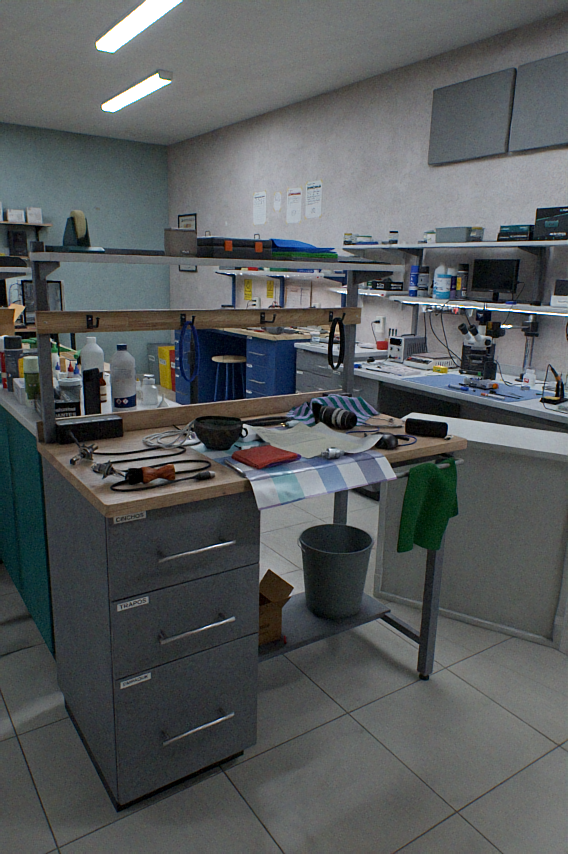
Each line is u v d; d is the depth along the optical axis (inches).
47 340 68.67
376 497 155.38
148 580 58.65
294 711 80.85
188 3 131.52
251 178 233.84
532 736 77.79
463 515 99.62
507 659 93.08
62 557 70.27
